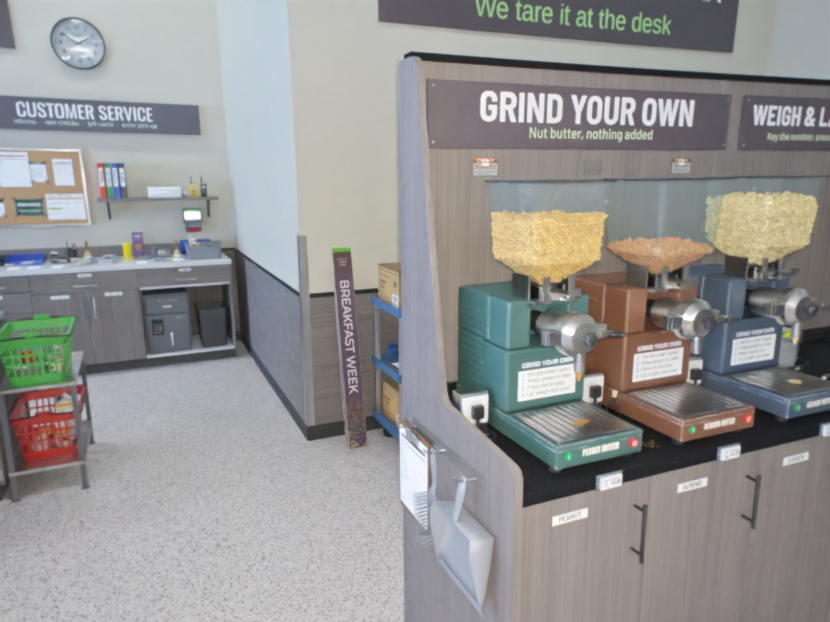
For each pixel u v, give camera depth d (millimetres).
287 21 3440
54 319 3597
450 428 1793
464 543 1720
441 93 1904
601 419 1736
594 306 2020
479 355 1881
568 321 1637
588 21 4153
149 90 5605
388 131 3774
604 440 1629
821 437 1974
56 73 5311
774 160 2550
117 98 5519
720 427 1800
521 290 1761
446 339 2099
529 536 1570
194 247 5465
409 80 1826
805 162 2624
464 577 1700
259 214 4778
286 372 4391
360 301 3918
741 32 4726
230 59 5281
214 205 6013
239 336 6355
